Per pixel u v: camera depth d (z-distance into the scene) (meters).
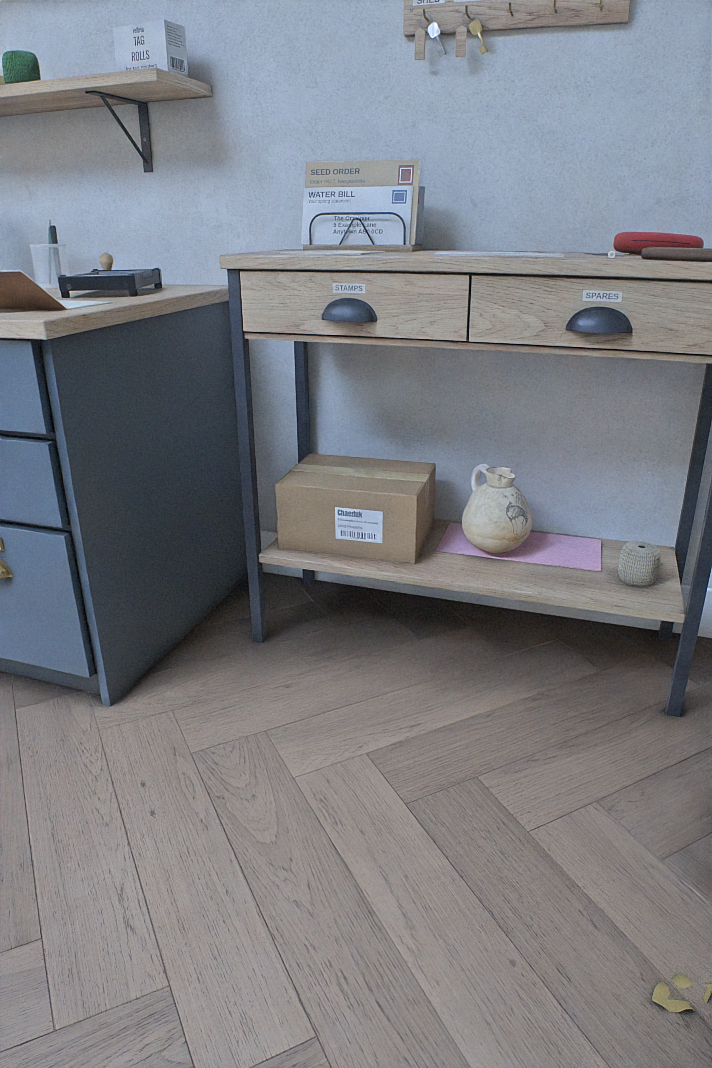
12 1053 0.792
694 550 1.575
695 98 1.265
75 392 1.199
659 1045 0.801
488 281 1.176
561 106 1.338
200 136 1.573
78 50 1.583
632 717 1.365
